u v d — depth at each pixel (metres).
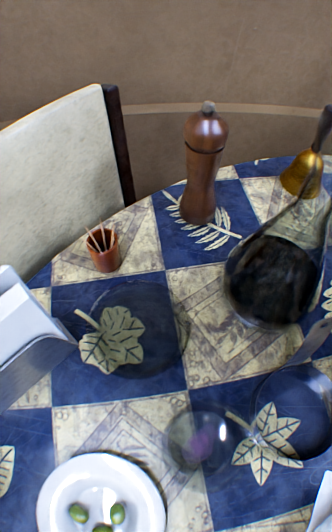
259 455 0.268
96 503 0.242
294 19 0.501
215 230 0.423
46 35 0.520
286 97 0.675
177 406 0.300
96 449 0.277
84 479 0.248
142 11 0.497
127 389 0.311
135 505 0.236
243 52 0.578
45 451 0.274
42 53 0.554
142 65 0.605
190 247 0.408
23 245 0.405
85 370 0.322
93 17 0.500
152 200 0.456
